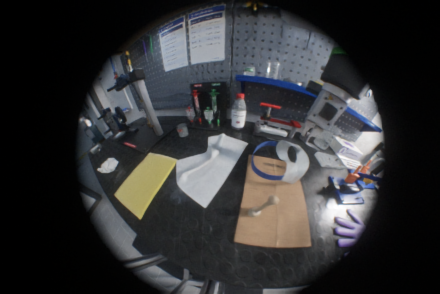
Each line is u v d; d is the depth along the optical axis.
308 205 0.168
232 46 0.263
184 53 0.290
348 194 0.154
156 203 0.166
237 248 0.117
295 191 0.197
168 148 0.318
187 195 0.193
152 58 0.292
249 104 0.440
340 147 0.302
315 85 0.155
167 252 0.097
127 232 0.509
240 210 0.170
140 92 0.216
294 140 0.373
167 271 0.364
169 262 0.433
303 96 0.323
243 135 0.396
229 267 0.091
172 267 0.405
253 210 0.148
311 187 0.205
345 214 0.123
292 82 0.247
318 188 0.199
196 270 0.083
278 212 0.162
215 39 0.235
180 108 0.573
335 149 0.337
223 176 0.237
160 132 0.370
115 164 0.213
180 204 0.174
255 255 0.106
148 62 0.317
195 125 0.448
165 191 0.193
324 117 0.130
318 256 0.078
